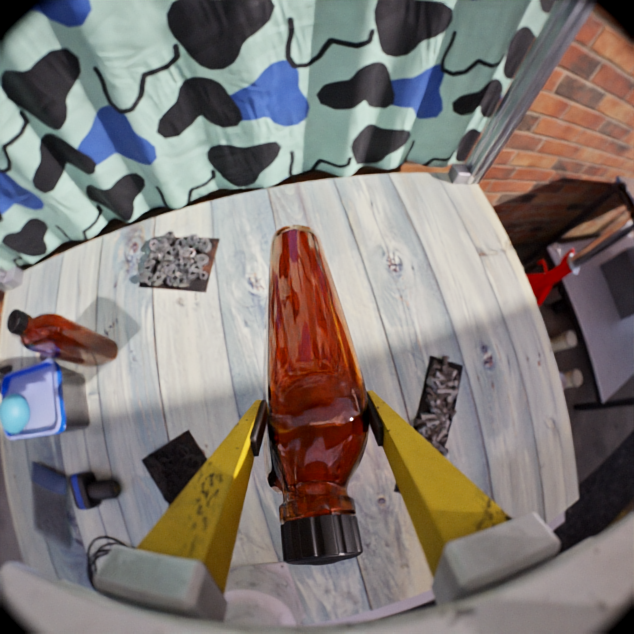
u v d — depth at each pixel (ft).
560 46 0.710
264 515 1.237
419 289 1.628
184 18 0.651
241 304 1.550
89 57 0.617
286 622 0.855
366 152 1.775
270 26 0.788
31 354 1.371
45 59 0.527
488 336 1.568
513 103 1.155
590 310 3.632
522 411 1.441
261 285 1.587
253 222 1.705
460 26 0.854
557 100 1.448
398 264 1.667
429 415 1.386
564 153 2.156
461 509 0.165
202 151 1.433
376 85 1.218
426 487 0.199
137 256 1.611
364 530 1.233
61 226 1.443
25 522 1.013
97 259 1.596
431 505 0.177
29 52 0.460
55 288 1.520
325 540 0.273
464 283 1.660
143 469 1.255
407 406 1.435
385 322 1.560
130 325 1.481
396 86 1.235
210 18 0.683
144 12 0.565
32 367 1.076
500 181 2.632
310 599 1.089
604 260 4.028
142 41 0.673
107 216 1.650
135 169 1.354
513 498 1.279
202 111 1.157
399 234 1.731
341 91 1.212
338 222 1.731
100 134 1.023
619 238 1.672
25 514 1.032
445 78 1.203
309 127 1.485
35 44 0.452
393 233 1.730
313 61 1.046
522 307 1.641
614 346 3.467
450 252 1.719
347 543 0.276
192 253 1.591
